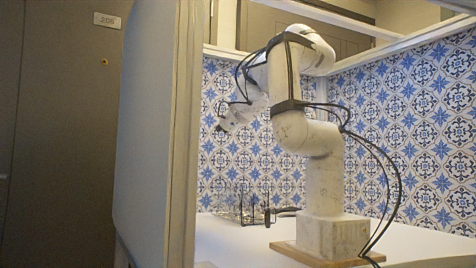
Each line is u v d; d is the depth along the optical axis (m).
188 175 0.464
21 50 1.235
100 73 1.361
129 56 0.942
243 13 1.704
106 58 1.376
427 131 1.058
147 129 0.611
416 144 1.090
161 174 0.483
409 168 1.108
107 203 1.339
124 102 0.980
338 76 1.448
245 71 0.909
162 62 0.529
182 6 0.477
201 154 1.242
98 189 1.327
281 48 0.657
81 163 1.305
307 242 0.648
